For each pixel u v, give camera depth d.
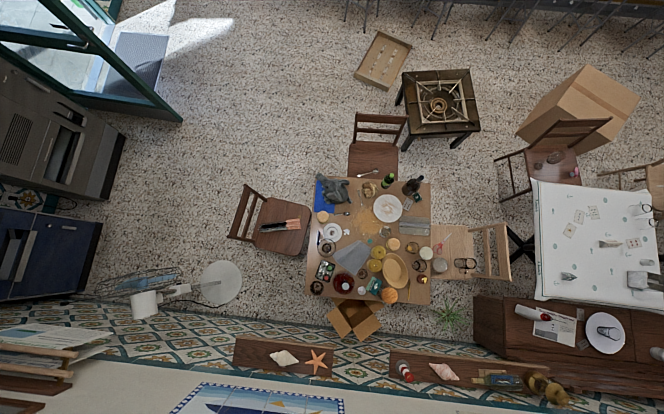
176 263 2.492
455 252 2.061
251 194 2.625
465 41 2.974
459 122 2.273
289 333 2.028
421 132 2.255
